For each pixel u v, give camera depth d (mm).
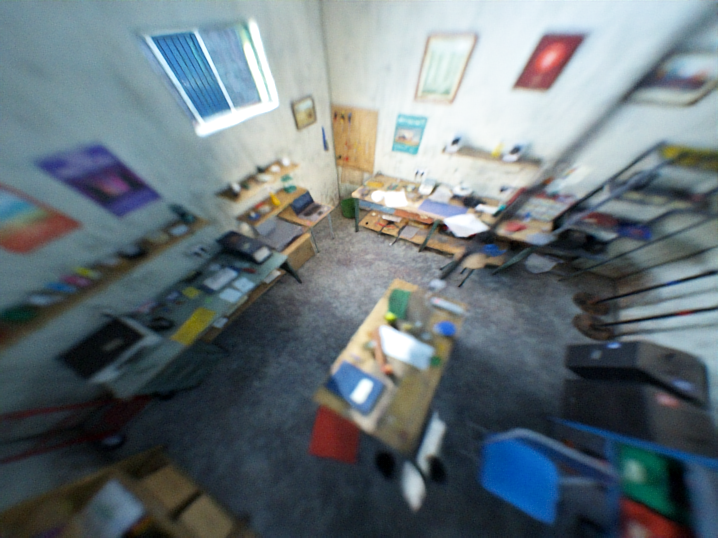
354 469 1591
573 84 1415
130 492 1265
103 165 1130
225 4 1191
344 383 1313
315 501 1496
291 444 1690
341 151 2678
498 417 1760
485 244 2681
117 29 949
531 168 1785
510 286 2525
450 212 2226
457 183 2380
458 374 1964
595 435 1673
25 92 851
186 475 1531
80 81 941
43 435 1595
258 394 1910
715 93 1217
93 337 1407
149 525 1159
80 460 1554
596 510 1363
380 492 1515
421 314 1596
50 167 995
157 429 1774
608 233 1838
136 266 1323
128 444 1719
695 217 1728
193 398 1905
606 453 1526
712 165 1271
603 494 1405
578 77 1381
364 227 3232
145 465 1569
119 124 1102
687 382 1389
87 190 1130
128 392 1346
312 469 1598
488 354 2064
